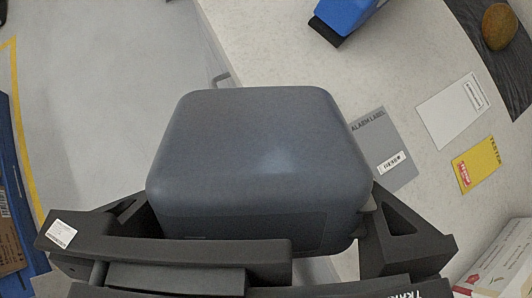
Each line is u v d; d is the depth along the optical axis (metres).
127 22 1.266
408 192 0.317
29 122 1.112
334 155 0.102
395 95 0.338
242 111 0.128
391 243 0.094
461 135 0.343
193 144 0.108
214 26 0.326
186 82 1.242
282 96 0.140
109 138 1.156
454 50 0.371
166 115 1.205
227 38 0.325
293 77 0.325
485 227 0.323
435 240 0.092
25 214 0.985
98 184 1.115
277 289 0.069
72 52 1.203
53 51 1.191
